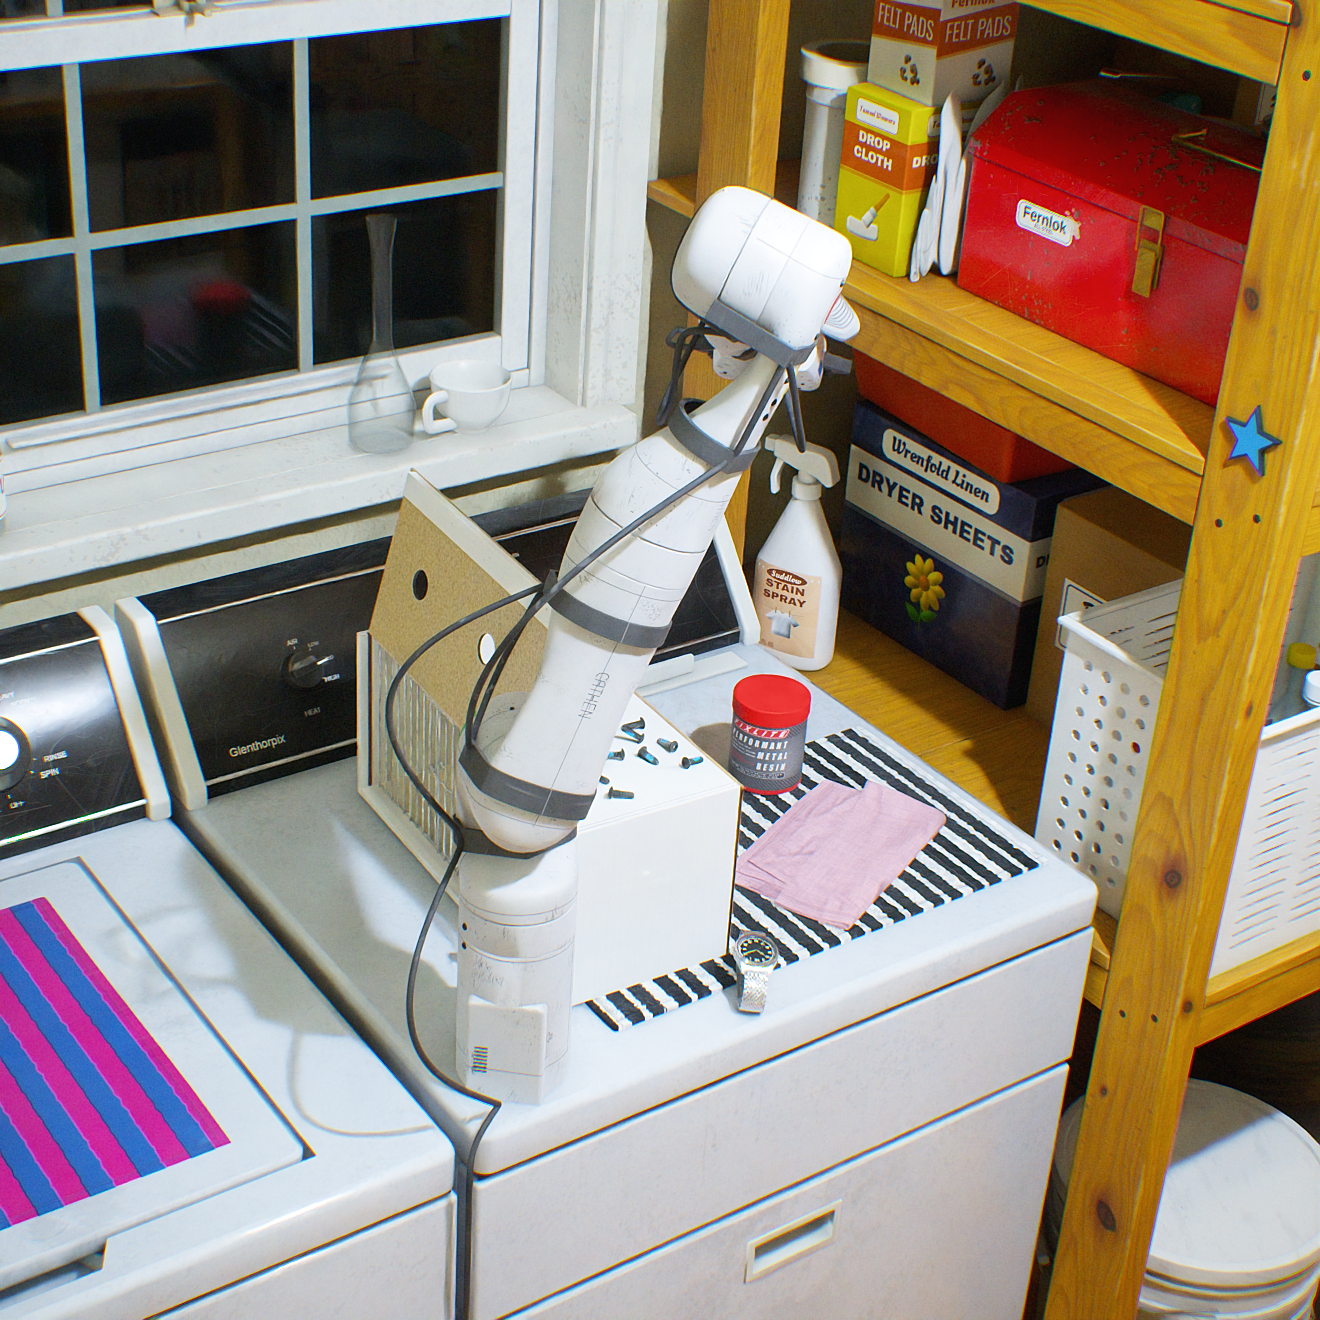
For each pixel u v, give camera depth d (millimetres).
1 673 2072
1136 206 2019
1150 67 2661
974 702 2564
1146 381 2052
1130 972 2131
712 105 2358
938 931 2030
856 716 2356
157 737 2159
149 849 2078
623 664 1614
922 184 2227
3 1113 1750
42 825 2065
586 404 2586
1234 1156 2486
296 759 2195
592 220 2486
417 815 2102
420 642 2014
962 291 2236
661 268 2576
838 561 2566
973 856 2131
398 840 2112
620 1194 1889
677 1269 1980
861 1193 2095
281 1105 1780
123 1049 1824
